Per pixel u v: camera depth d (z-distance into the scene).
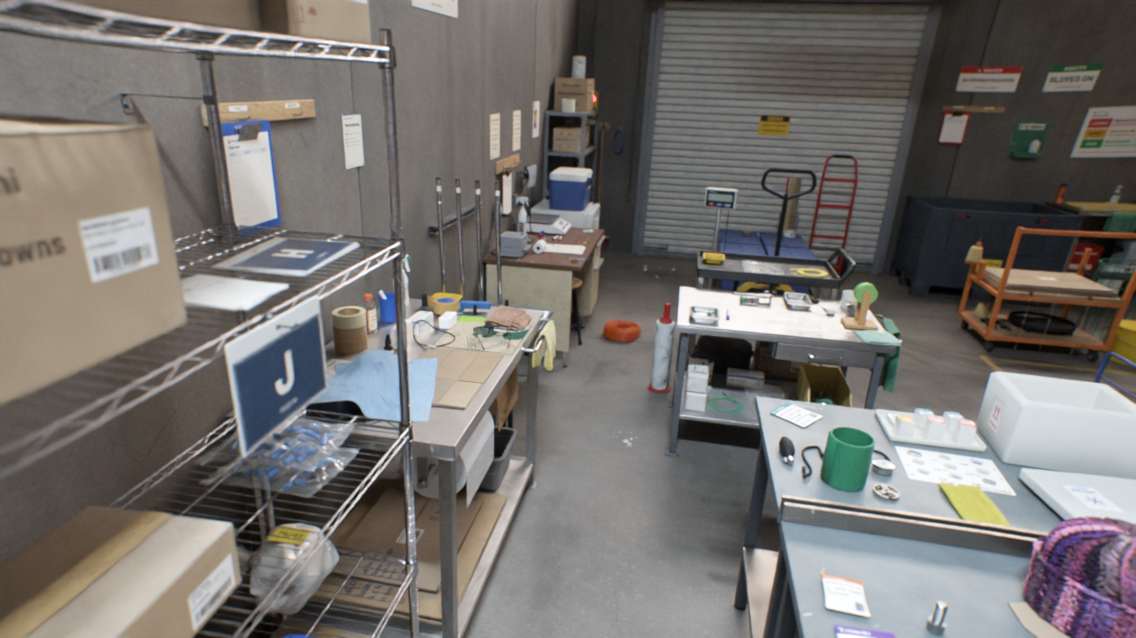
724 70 6.792
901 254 6.894
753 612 2.107
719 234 6.409
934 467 1.914
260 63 1.966
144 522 1.093
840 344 3.144
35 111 1.333
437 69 3.303
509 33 4.482
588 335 5.135
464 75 3.695
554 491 3.177
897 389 4.429
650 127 7.081
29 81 1.322
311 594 1.669
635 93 7.084
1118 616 1.289
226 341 1.942
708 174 7.169
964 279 6.339
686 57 6.820
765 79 6.751
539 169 5.817
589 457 3.474
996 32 6.322
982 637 1.332
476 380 2.224
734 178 7.129
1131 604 1.281
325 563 1.677
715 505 3.128
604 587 2.596
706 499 3.169
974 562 1.536
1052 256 6.136
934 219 6.209
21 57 1.309
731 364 4.090
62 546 1.045
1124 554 1.285
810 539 1.587
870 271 7.200
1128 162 6.506
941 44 6.426
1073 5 6.181
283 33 1.095
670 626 2.426
